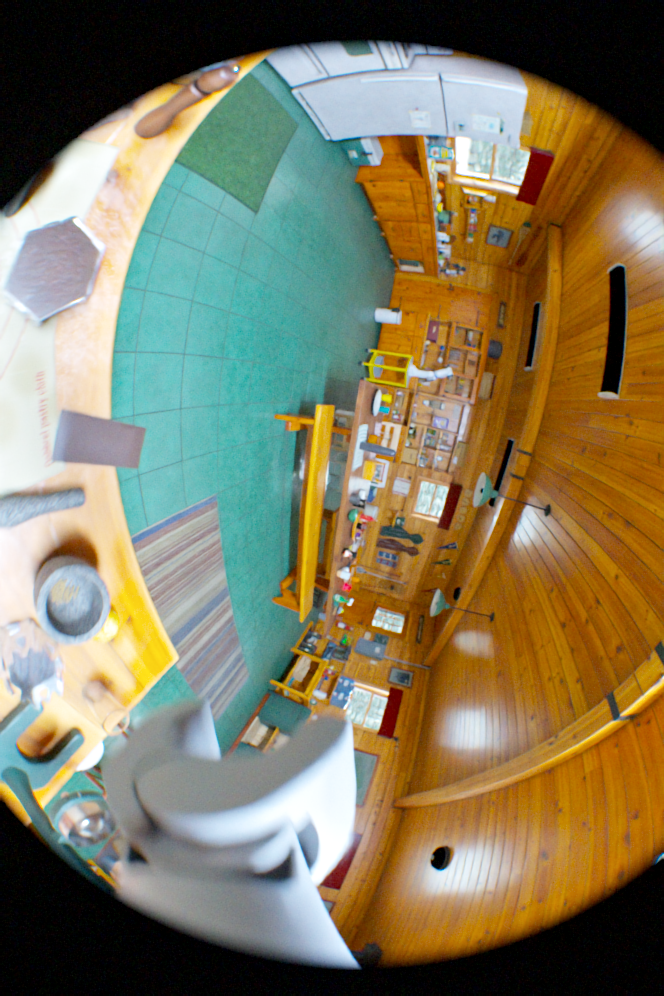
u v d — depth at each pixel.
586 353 1.603
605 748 0.492
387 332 4.085
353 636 5.344
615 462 1.232
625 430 1.124
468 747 1.780
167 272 0.695
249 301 1.316
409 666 4.761
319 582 3.320
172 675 1.412
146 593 0.388
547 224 1.552
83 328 0.154
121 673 0.307
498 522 3.312
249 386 1.688
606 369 1.240
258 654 2.908
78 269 0.081
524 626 1.974
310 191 1.105
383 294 3.744
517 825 0.550
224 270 0.999
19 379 0.092
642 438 0.949
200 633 1.739
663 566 0.670
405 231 2.431
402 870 0.836
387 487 5.694
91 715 0.203
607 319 1.167
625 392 1.099
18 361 0.080
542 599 1.841
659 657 0.430
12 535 0.121
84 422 0.209
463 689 2.686
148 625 0.394
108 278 0.145
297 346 2.073
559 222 1.374
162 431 1.109
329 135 0.638
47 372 0.129
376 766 2.734
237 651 2.369
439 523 5.543
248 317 1.382
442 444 5.013
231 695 2.325
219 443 1.587
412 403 4.476
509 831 0.549
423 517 5.708
